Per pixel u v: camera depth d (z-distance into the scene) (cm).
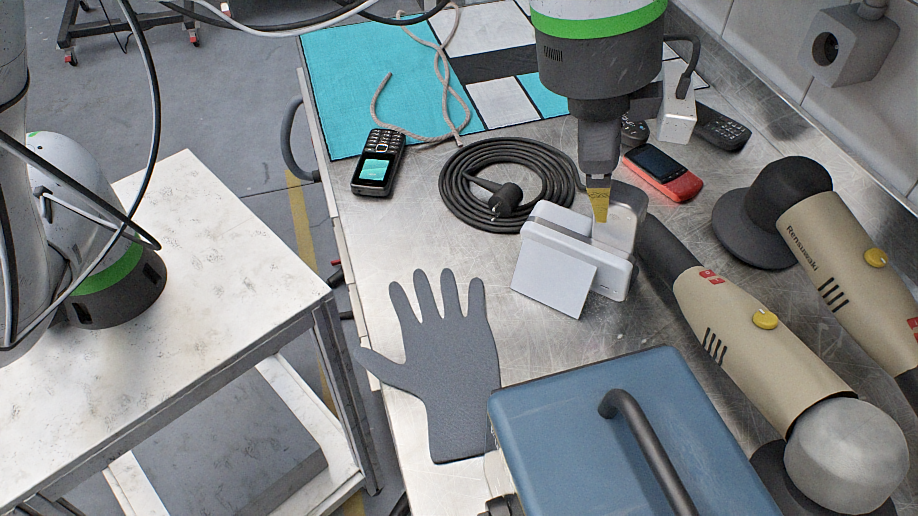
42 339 85.4
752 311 59.6
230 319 87.1
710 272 65.5
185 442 131.2
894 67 71.7
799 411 51.9
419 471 59.5
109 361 82.8
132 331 86.0
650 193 84.9
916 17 67.8
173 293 90.4
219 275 92.5
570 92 48.3
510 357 67.9
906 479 58.2
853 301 62.8
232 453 129.4
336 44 112.4
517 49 110.3
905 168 73.2
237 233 98.3
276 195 219.2
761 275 74.9
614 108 50.8
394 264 77.2
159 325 86.6
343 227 81.6
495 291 74.0
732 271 75.4
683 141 49.3
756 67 93.2
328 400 165.1
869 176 76.3
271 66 275.7
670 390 48.1
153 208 102.5
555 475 43.8
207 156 234.4
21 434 76.0
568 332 69.9
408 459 60.4
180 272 93.1
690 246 78.3
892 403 63.4
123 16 276.6
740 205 77.9
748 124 94.8
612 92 47.3
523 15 118.4
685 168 86.2
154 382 80.6
